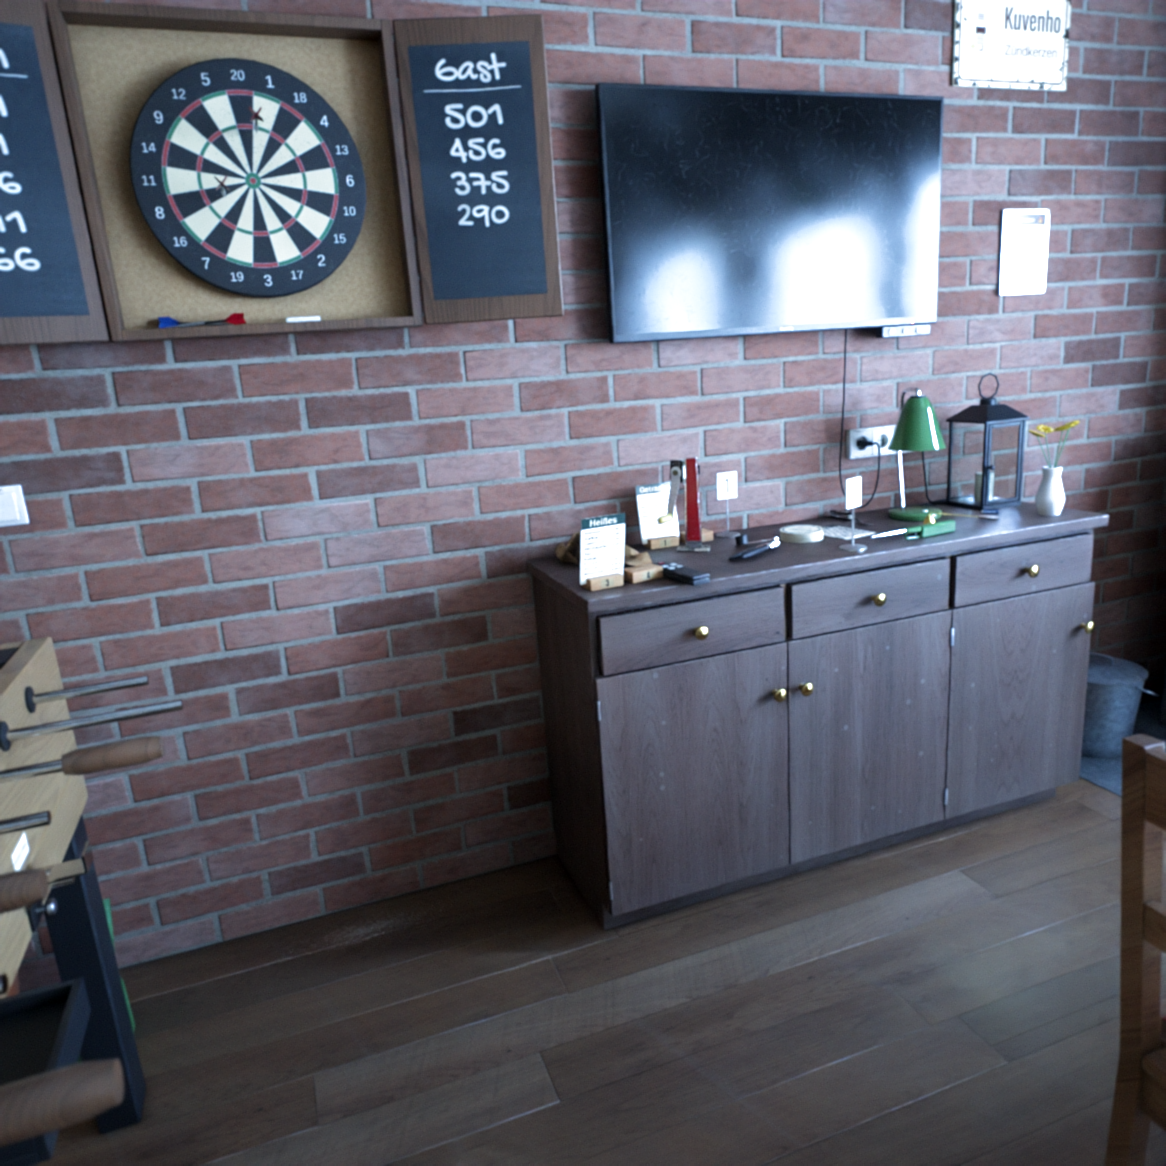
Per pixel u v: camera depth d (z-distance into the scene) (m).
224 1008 1.914
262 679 2.044
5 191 1.581
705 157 2.072
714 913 2.122
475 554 2.159
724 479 2.284
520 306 1.925
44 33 1.577
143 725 1.972
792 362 2.353
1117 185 2.608
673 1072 1.661
